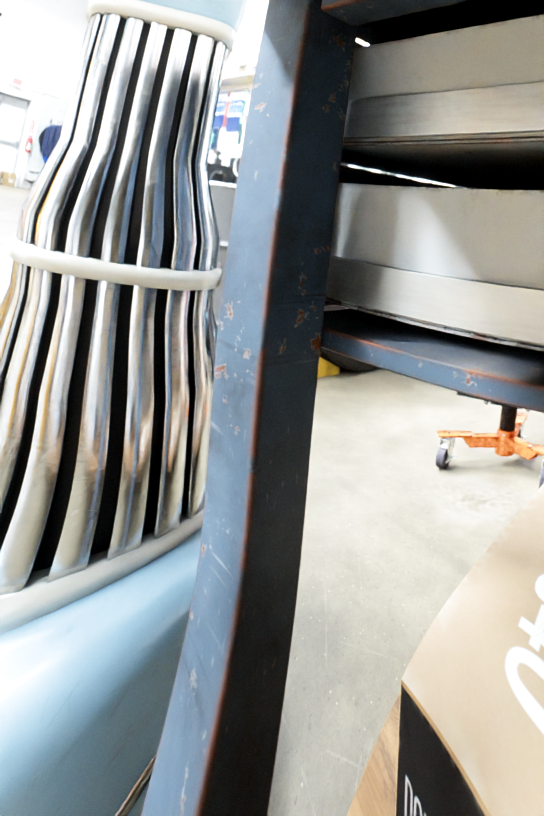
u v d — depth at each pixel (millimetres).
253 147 373
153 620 385
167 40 651
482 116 349
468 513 896
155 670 377
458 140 365
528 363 294
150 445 455
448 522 858
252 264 337
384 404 1577
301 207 352
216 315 1664
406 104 395
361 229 396
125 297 525
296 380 325
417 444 1263
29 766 332
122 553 410
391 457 1165
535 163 435
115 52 617
